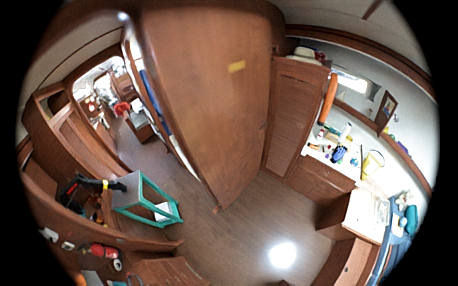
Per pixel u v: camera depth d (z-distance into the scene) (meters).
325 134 1.212
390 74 0.429
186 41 0.327
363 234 0.448
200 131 0.568
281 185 1.593
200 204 1.527
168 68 0.334
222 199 1.173
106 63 1.886
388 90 0.513
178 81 0.383
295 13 0.641
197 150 0.605
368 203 0.633
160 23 0.235
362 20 0.232
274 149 1.368
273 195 1.508
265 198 1.497
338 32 0.488
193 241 1.151
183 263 0.825
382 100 0.607
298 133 1.017
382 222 0.365
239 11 0.389
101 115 2.451
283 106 0.979
